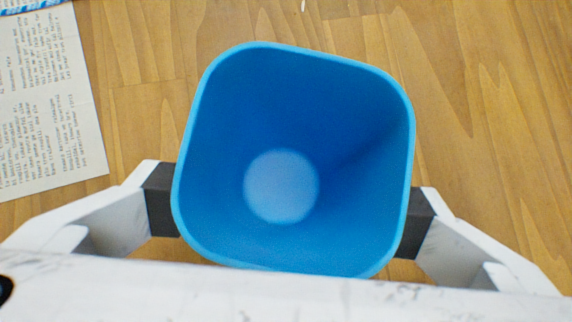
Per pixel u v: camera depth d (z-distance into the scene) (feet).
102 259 0.168
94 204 0.240
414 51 0.672
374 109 0.340
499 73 0.682
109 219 0.248
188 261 0.558
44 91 0.584
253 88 0.360
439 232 0.276
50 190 0.558
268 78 0.345
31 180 0.556
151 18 0.630
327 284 0.168
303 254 0.337
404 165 0.286
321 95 0.365
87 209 0.233
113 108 0.593
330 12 0.670
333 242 0.371
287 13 0.660
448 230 0.267
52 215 0.223
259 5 0.657
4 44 0.593
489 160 0.645
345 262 0.299
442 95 0.661
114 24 0.621
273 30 0.650
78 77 0.595
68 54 0.601
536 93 0.682
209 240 0.280
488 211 0.626
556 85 0.690
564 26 0.719
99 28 0.617
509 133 0.660
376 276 0.584
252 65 0.316
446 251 0.272
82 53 0.603
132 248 0.280
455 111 0.657
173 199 0.258
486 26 0.700
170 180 0.284
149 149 0.586
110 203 0.244
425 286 0.177
